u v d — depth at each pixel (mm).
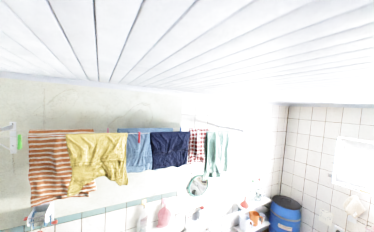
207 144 1280
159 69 644
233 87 1030
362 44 319
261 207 2335
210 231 1806
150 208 1486
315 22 252
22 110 1005
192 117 1620
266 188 2353
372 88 777
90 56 518
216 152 1306
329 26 262
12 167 1006
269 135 2272
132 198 1396
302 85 809
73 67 706
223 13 243
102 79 1021
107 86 1214
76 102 1138
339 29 269
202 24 278
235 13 245
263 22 261
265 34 301
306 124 2228
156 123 1441
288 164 2430
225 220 1990
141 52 447
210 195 1832
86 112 1173
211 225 1883
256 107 2083
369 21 242
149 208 1481
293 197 2360
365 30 266
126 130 1153
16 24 321
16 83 981
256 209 2281
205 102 1681
